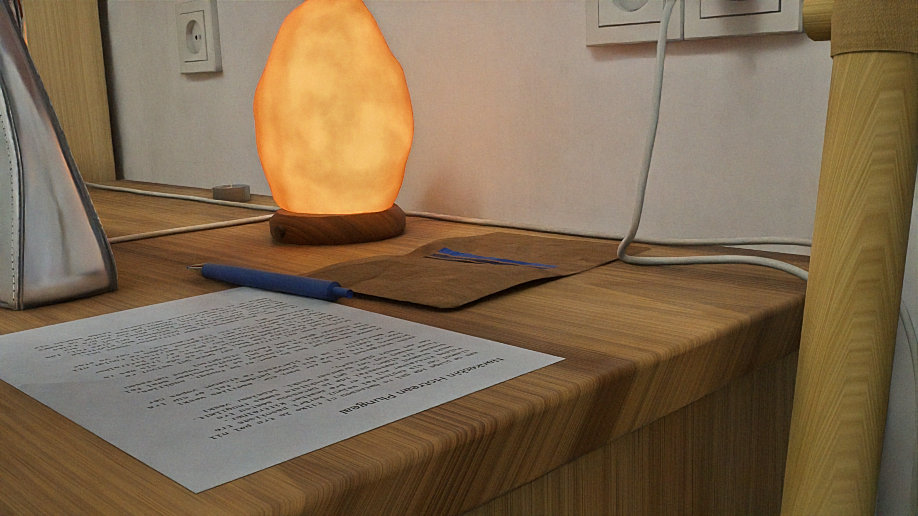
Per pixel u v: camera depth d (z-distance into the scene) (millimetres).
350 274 527
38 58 1189
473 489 307
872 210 371
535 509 356
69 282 509
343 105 646
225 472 276
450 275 504
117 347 417
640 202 537
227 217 841
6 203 498
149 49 1193
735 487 472
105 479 274
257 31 1008
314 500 260
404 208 877
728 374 423
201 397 345
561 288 507
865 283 373
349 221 672
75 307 501
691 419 433
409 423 312
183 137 1165
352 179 665
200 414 326
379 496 277
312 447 293
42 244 501
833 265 379
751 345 436
